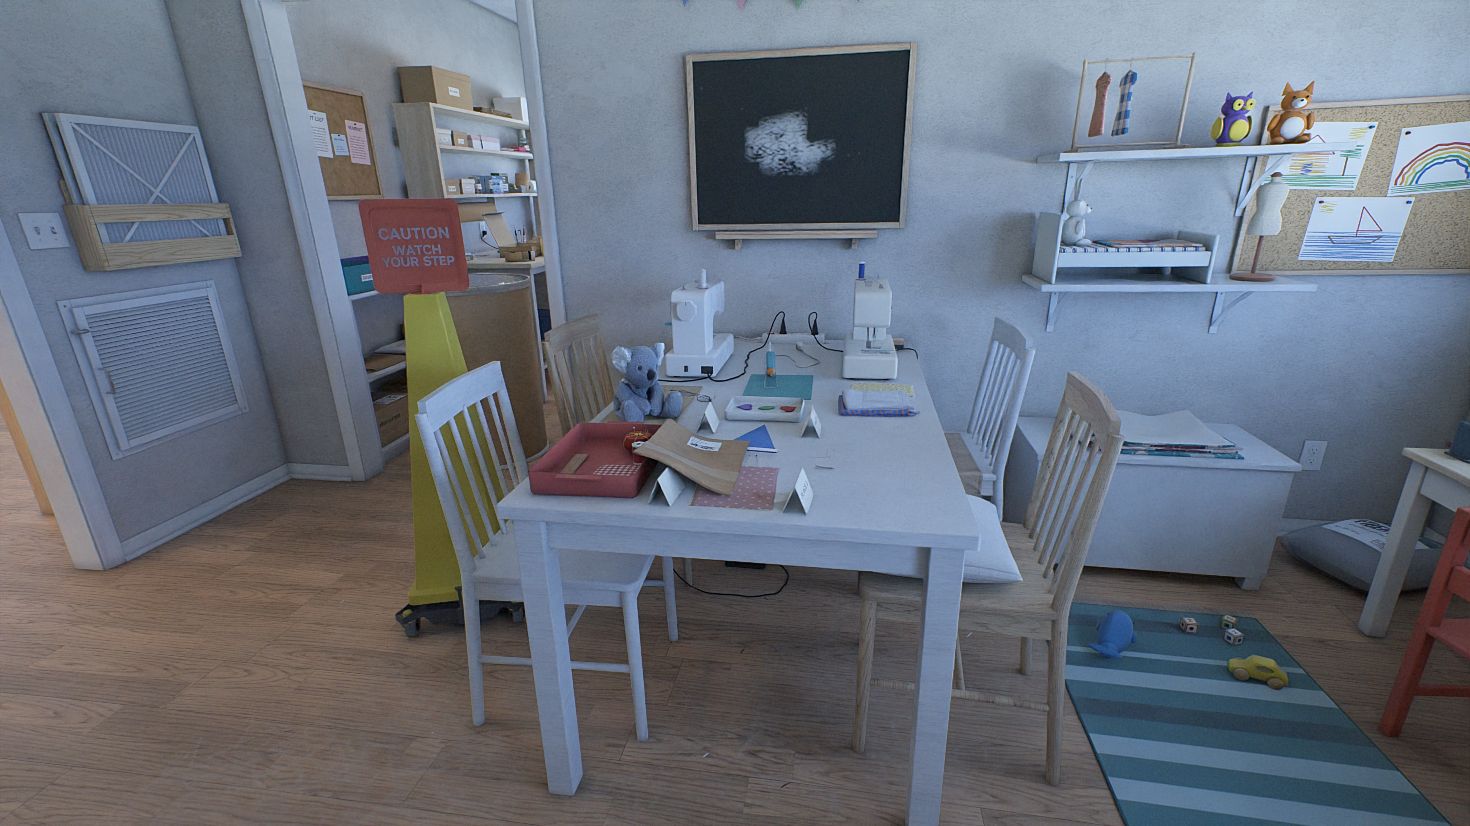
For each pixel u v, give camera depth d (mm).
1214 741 1665
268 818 1517
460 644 2070
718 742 1684
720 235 2542
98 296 2478
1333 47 2121
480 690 1723
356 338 3166
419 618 2136
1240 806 1496
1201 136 2248
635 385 1745
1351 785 1548
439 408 1551
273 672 1973
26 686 1952
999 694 1826
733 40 2387
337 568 2507
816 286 2613
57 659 2060
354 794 1568
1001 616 1456
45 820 1536
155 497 2707
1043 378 2582
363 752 1683
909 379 2085
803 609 2203
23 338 2265
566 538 1345
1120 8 2174
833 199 2482
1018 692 1833
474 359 3168
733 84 2415
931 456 1492
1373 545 2253
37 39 2294
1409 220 2224
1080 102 2136
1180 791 1532
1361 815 1477
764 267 2623
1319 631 2068
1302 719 1731
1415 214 2217
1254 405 2489
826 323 2653
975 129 2349
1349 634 2054
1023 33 2237
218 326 2918
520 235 5104
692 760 1634
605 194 2636
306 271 2944
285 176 2819
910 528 1181
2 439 3932
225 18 2668
